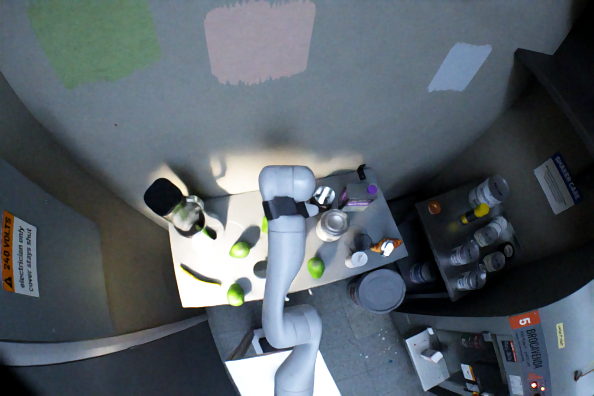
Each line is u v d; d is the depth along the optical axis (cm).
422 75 69.4
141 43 36.2
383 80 66.7
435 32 55.6
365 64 59.6
